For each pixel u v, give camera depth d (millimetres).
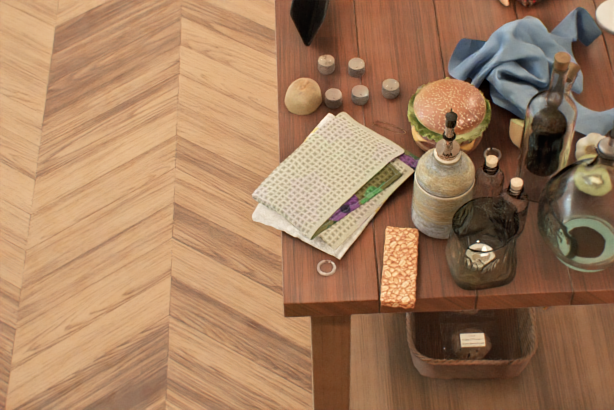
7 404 2346
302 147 1728
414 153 1758
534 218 1682
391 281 1603
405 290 1594
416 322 2186
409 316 2105
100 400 2349
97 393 2358
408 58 1877
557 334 2169
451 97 1716
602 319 2187
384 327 2184
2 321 2464
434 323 2182
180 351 2414
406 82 1846
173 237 2588
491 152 1757
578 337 2164
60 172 2704
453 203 1602
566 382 2108
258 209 1689
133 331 2444
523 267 1631
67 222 2617
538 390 2100
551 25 1917
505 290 1609
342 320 1702
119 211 2634
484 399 2091
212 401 2343
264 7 3024
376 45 1896
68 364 2399
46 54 2934
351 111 1811
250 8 3022
